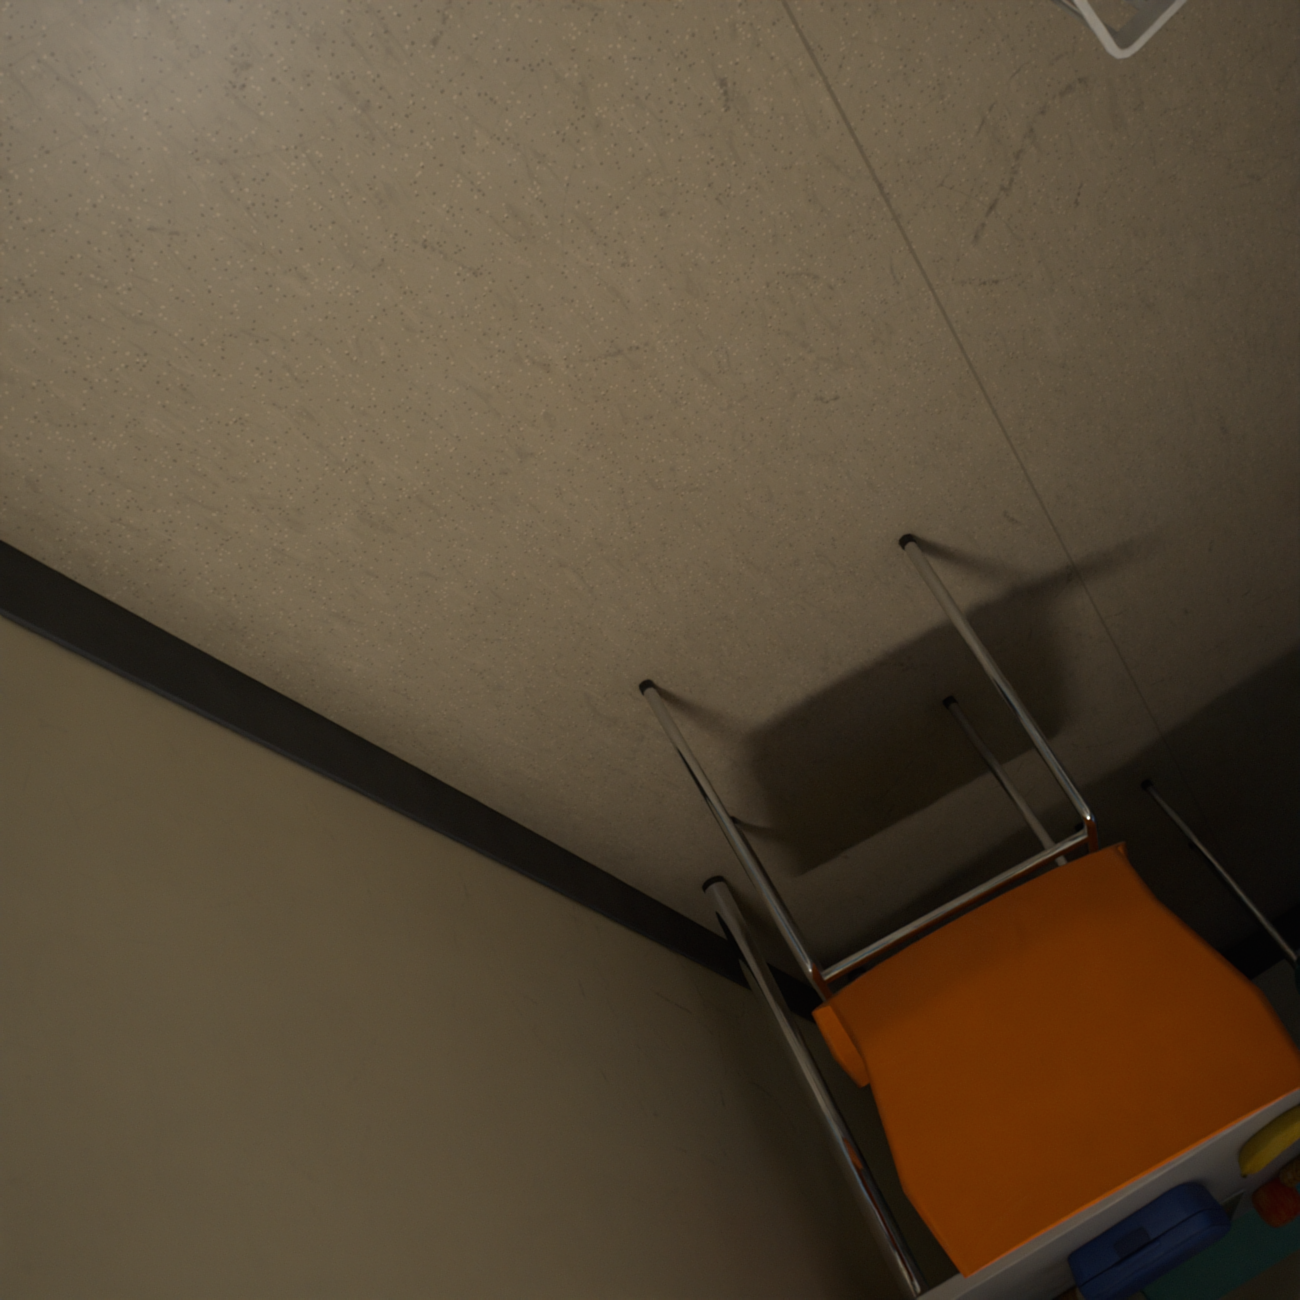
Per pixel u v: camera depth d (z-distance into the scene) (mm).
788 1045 1966
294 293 1130
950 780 2234
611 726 1754
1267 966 3461
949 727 2103
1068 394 1621
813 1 1119
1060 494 1764
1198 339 1641
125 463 1187
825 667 1848
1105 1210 1617
